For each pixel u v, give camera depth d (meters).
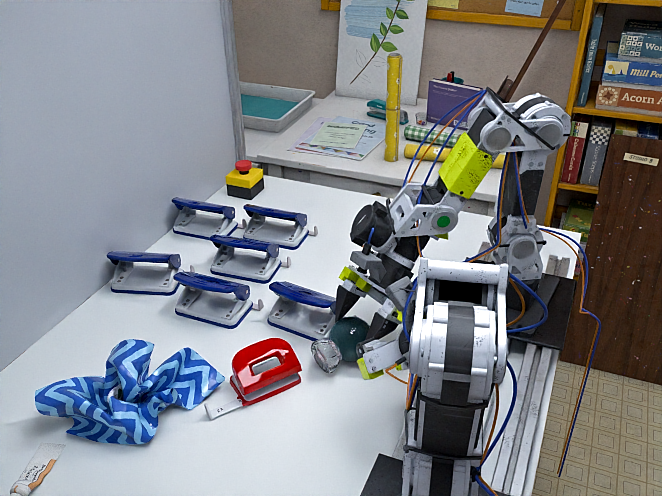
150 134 1.321
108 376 0.983
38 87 1.033
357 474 0.896
